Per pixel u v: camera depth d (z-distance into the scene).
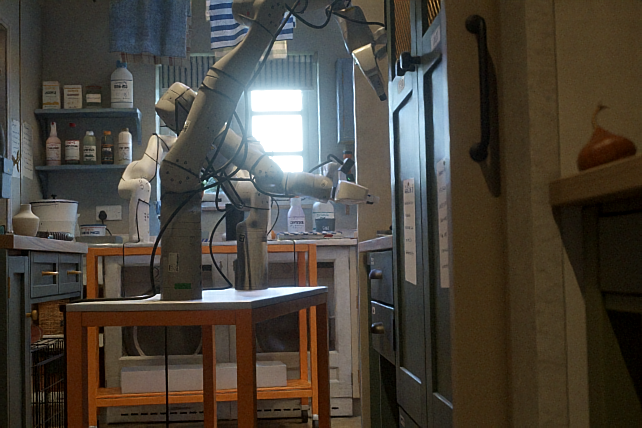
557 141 1.026
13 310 2.805
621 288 0.898
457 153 1.176
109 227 5.551
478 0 1.187
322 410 2.967
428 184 1.681
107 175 5.565
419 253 1.774
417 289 1.858
